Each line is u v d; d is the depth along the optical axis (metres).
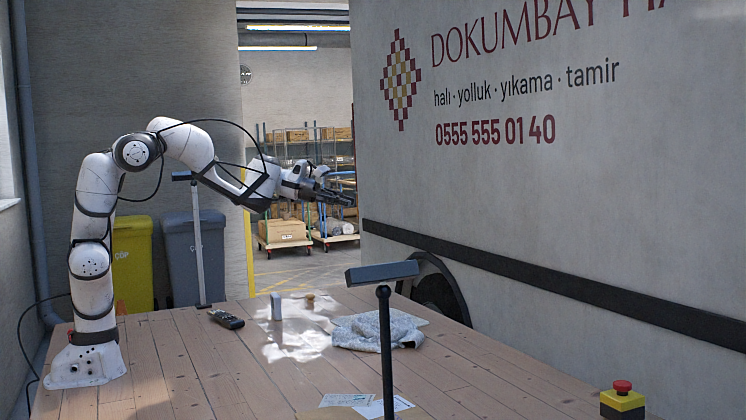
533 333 2.399
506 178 2.486
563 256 2.195
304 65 11.493
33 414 1.559
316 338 2.088
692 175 1.659
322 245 8.660
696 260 1.669
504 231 2.530
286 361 1.880
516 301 2.490
